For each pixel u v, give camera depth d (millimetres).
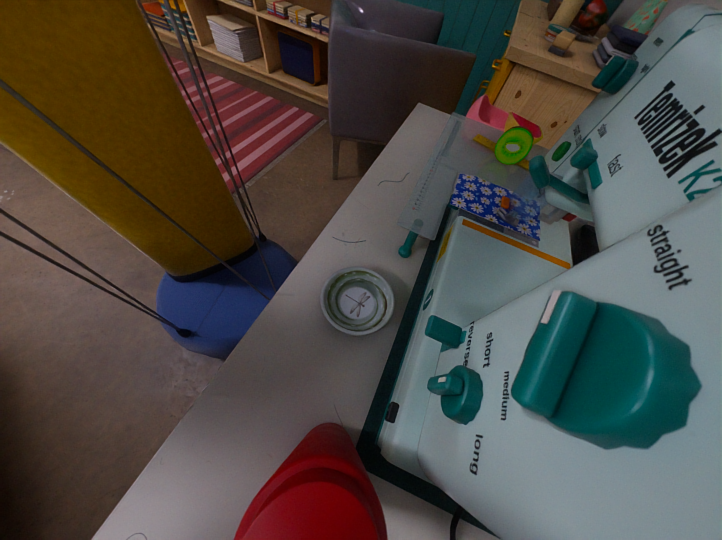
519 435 82
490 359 119
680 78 121
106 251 1021
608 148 151
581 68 634
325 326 274
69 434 713
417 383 187
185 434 204
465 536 201
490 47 1517
